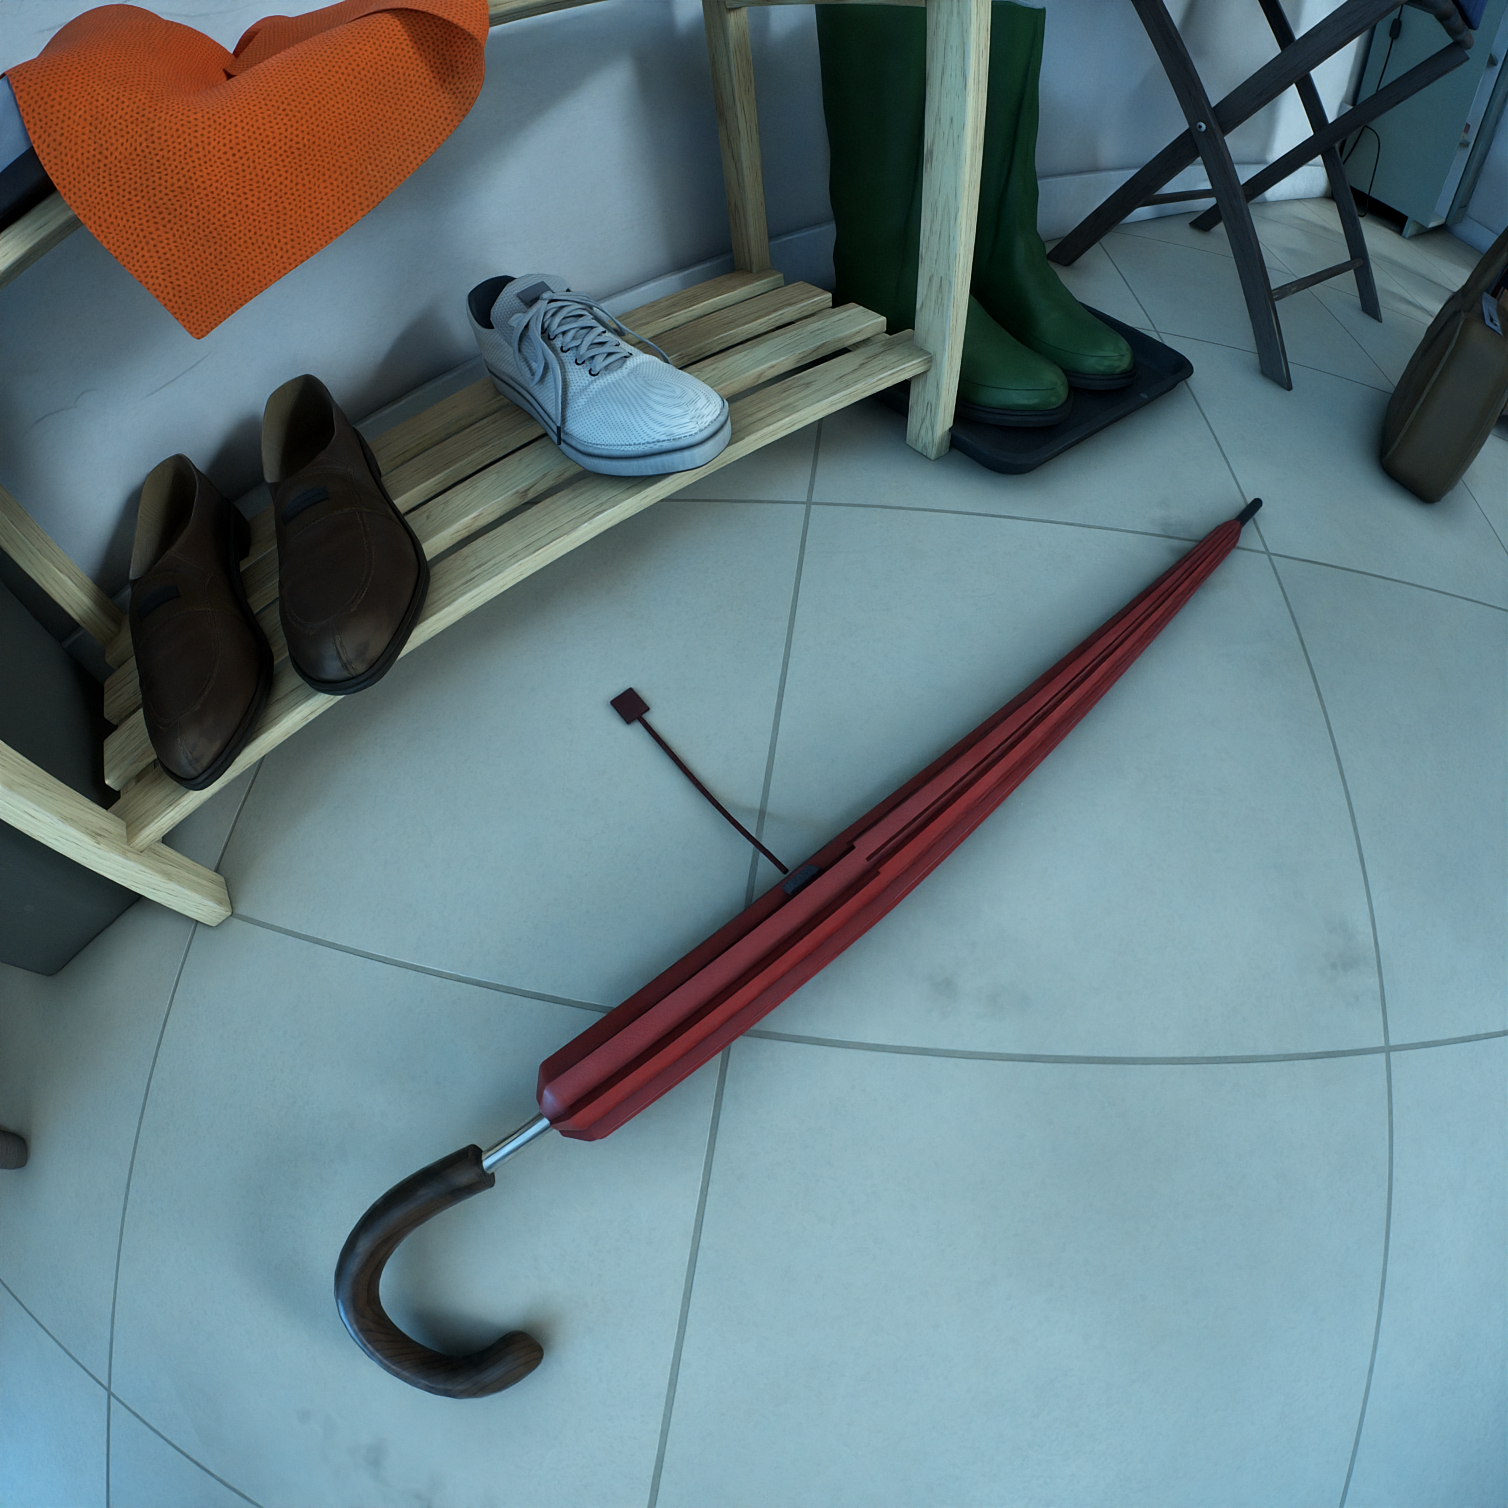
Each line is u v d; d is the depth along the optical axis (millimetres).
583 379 389
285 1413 225
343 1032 348
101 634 399
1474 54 512
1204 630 435
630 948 364
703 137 481
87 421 333
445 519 412
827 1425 231
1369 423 566
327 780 438
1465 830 333
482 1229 291
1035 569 474
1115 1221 266
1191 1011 313
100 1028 350
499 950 368
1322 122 560
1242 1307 228
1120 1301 245
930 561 485
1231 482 514
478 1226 292
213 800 440
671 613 481
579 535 396
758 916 325
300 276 381
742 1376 248
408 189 383
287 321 399
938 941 350
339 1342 254
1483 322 344
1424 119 760
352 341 447
